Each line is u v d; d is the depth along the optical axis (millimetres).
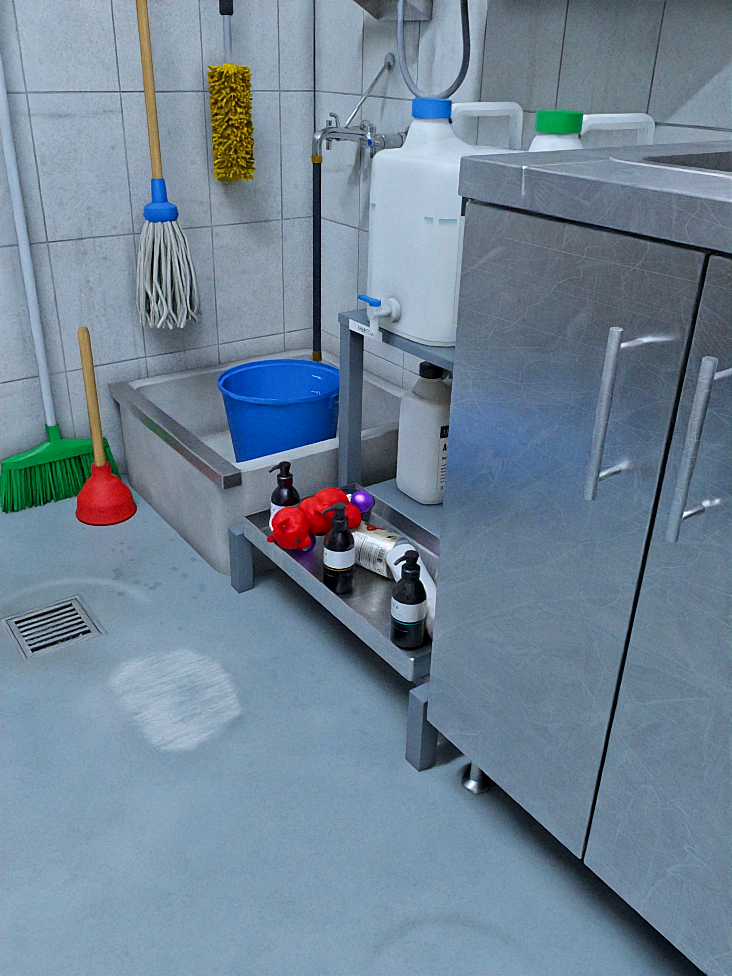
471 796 1288
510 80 1605
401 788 1299
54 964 1039
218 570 1817
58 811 1245
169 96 1919
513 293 894
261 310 2271
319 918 1102
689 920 913
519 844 1212
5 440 2006
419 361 2044
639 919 1111
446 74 1736
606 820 982
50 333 1970
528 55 1557
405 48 1815
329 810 1258
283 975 1034
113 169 1909
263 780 1307
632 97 1406
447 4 1687
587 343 830
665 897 934
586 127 1218
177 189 2012
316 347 2037
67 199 1877
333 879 1154
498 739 1116
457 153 1396
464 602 1102
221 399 2253
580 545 906
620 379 808
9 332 1916
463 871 1170
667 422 778
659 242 740
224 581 1788
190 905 1115
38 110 1776
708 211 682
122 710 1436
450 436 1040
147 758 1342
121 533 1953
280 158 2135
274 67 2034
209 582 1784
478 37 1643
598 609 908
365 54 1925
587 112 1484
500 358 934
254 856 1184
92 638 1609
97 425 1929
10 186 1765
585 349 834
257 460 1733
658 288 750
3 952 1051
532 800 1089
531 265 864
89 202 1907
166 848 1193
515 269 883
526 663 1030
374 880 1154
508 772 1116
